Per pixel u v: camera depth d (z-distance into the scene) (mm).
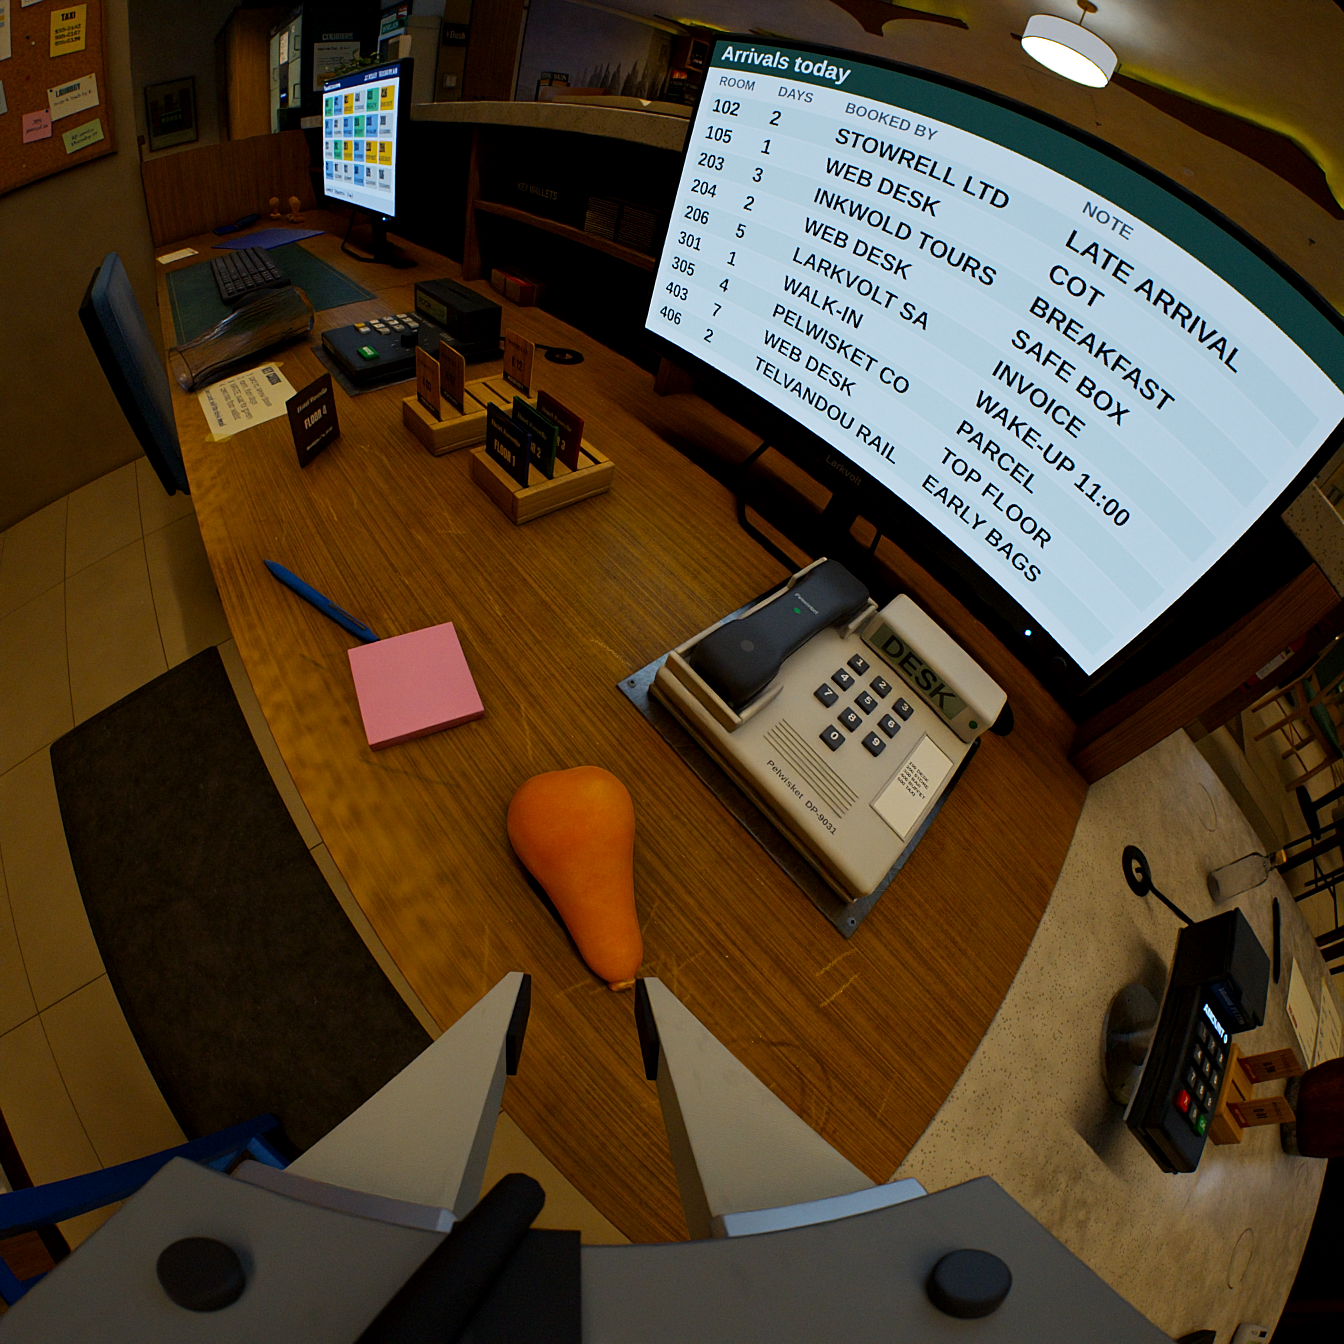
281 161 1039
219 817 903
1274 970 298
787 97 250
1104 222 166
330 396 439
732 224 353
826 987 275
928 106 194
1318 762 2151
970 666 362
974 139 190
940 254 256
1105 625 287
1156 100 1034
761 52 235
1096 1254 149
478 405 494
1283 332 113
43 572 1105
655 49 4305
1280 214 1040
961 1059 252
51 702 914
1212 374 162
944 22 1630
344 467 455
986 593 357
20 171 470
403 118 568
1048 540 299
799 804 308
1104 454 241
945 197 229
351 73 576
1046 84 1839
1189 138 1191
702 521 496
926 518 370
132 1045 600
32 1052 493
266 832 915
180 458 722
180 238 1010
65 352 985
